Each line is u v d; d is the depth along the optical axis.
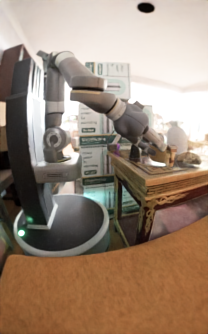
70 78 0.260
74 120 7.269
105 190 1.018
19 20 0.612
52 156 0.523
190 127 4.494
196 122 6.507
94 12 0.913
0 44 0.667
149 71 3.297
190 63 2.199
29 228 0.550
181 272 0.186
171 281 0.171
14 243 0.662
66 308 0.120
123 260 0.251
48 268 0.213
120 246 0.752
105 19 1.112
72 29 1.311
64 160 0.559
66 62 0.289
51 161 0.530
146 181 0.338
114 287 0.179
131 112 0.302
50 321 0.079
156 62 2.622
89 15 0.980
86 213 0.724
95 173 0.968
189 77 3.100
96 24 1.245
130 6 0.749
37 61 2.183
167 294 0.141
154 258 0.245
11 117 0.410
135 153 0.539
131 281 0.191
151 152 0.411
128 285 0.181
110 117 0.314
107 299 0.150
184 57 2.005
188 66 2.396
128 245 0.625
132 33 1.503
